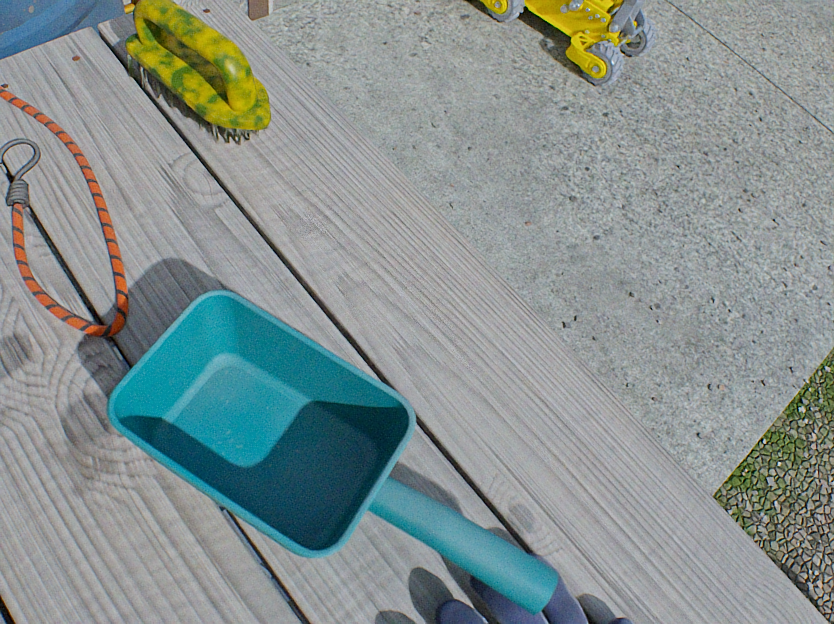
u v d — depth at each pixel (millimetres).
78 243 487
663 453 485
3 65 566
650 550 445
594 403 497
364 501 360
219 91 544
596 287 1619
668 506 464
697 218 1809
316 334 485
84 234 492
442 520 358
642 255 1700
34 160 506
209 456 421
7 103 545
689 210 1819
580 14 1983
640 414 1458
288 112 595
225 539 401
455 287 528
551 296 1580
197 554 394
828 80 2330
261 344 433
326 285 508
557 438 477
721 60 2246
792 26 2486
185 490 412
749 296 1697
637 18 1975
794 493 1422
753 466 1440
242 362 457
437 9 2089
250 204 535
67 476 402
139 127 555
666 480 474
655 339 1570
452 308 518
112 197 514
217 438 428
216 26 640
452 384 484
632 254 1696
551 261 1635
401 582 406
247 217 540
